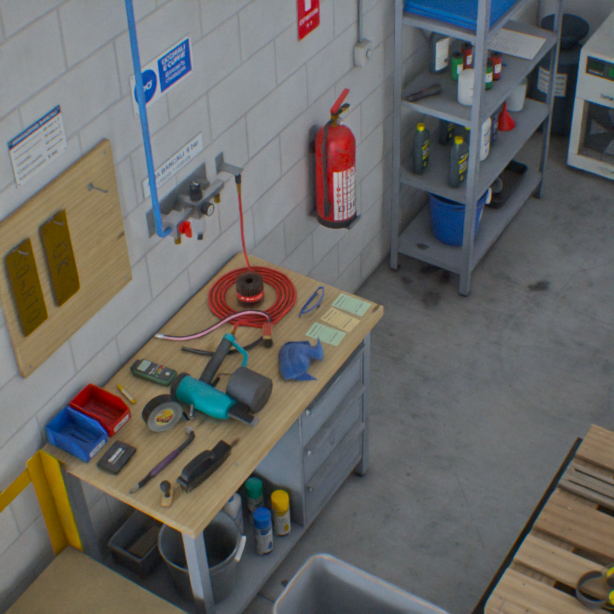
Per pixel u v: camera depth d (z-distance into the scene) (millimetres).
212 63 3740
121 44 3297
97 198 3424
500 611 3261
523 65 5076
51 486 3629
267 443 3605
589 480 3590
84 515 3851
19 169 3101
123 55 3323
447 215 5279
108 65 3280
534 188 5769
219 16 3677
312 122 4481
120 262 3646
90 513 4049
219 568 3842
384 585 3514
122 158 3500
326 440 4131
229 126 3968
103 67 3264
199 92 3735
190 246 4022
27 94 3026
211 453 3475
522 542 3430
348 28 4465
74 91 3191
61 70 3110
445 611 3426
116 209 3528
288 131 4341
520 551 3404
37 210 3200
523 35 5270
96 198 3420
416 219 5572
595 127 5819
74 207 3343
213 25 3666
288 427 3697
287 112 4283
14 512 3636
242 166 4139
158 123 3599
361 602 3644
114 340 3810
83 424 3649
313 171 4621
